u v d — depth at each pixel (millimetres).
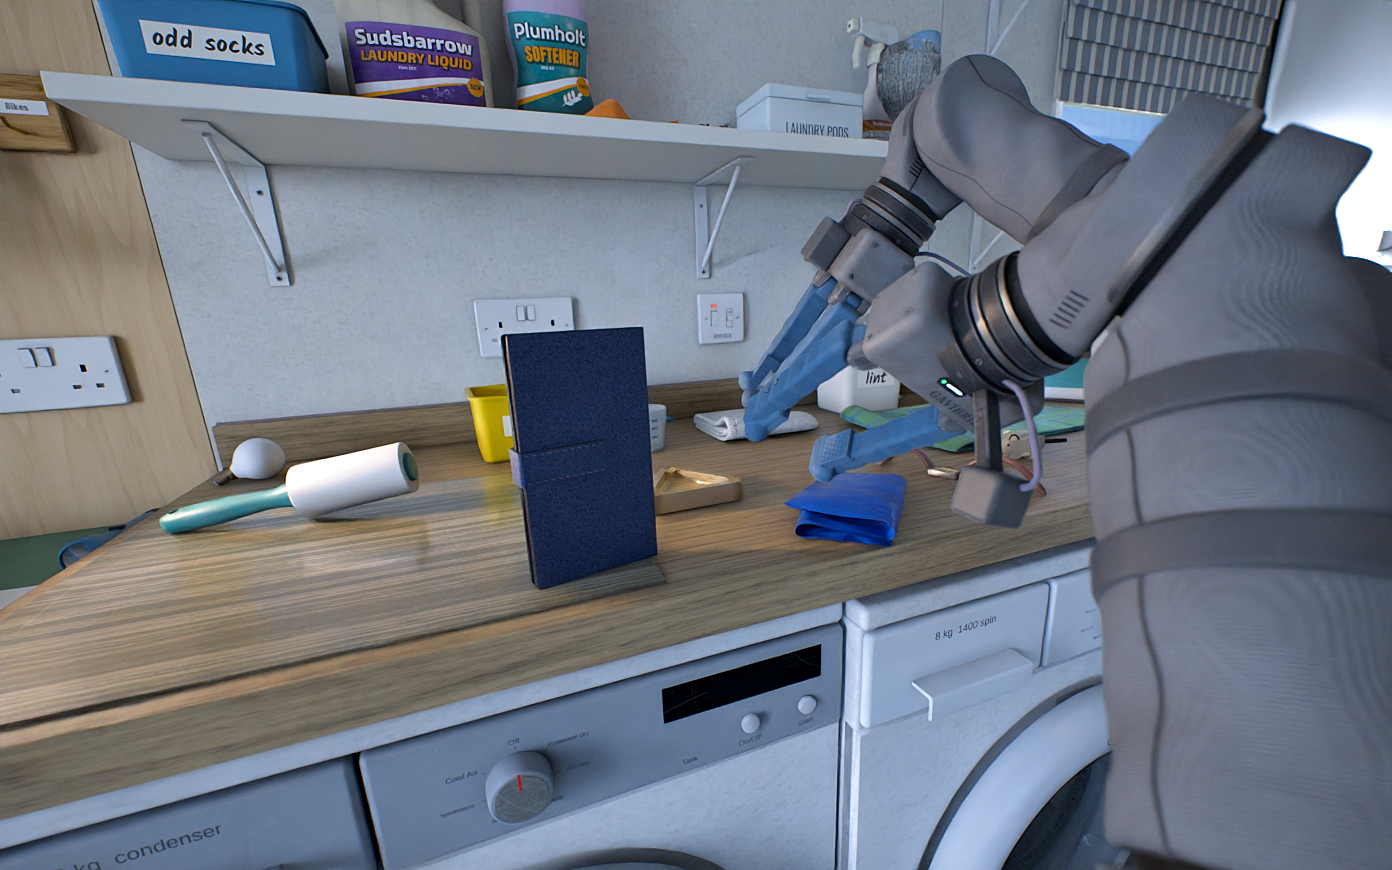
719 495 561
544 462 379
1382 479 139
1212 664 134
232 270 743
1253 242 178
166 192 703
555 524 394
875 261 427
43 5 631
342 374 816
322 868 374
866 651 489
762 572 418
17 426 700
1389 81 1196
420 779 385
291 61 603
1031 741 579
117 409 732
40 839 319
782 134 753
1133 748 143
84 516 744
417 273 822
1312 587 130
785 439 826
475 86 701
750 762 499
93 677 318
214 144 600
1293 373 153
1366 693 118
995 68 403
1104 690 165
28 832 310
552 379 373
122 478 750
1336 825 110
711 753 475
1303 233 177
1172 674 141
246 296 755
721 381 1023
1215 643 135
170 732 294
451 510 570
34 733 279
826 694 509
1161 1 1177
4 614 398
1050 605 569
